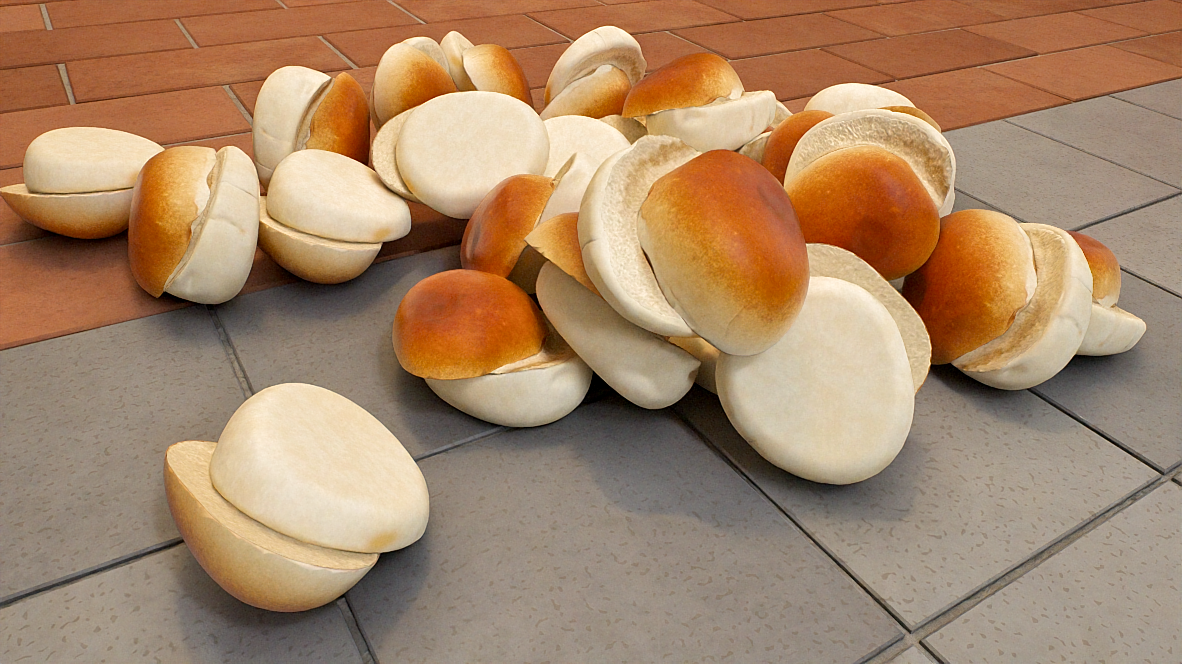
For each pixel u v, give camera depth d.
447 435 0.448
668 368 0.430
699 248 0.373
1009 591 0.380
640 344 0.423
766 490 0.427
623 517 0.406
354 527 0.330
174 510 0.326
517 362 0.442
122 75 0.882
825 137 0.535
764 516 0.411
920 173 0.512
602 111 0.721
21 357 0.484
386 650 0.340
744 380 0.417
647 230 0.390
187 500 0.319
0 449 0.422
